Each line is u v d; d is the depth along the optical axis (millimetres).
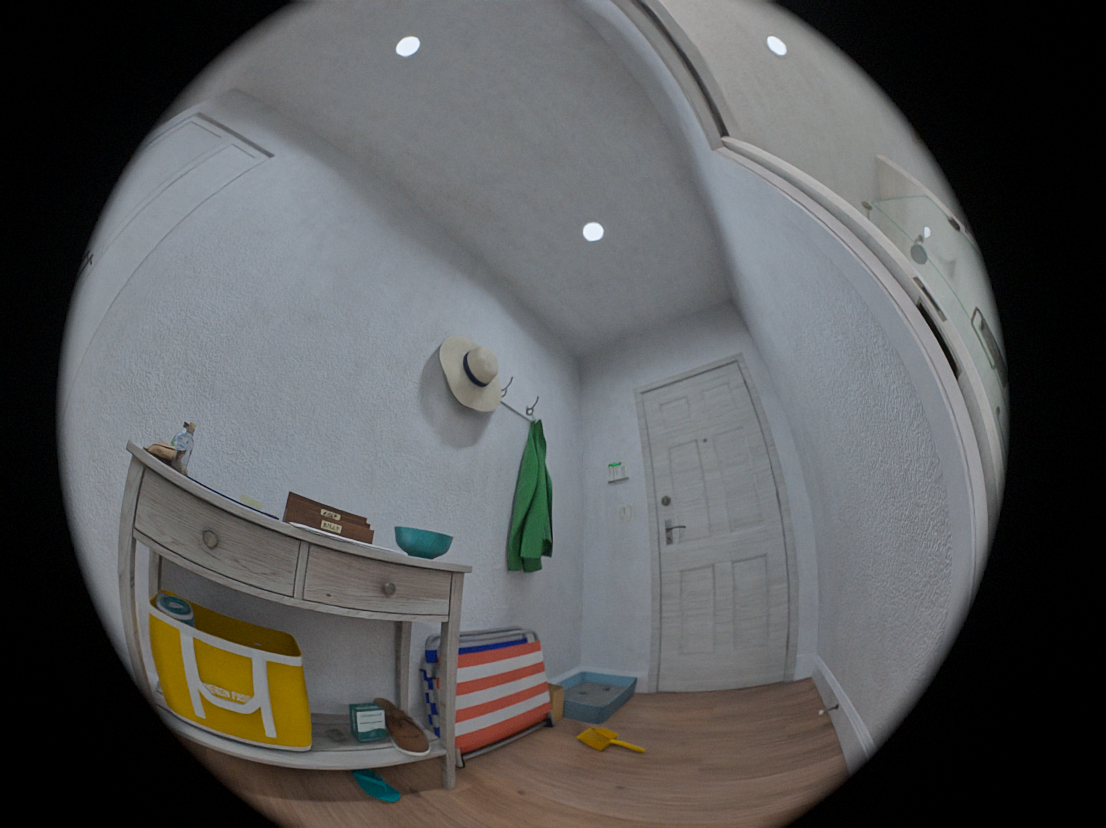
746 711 582
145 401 276
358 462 872
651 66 480
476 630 976
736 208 823
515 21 435
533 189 1344
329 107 688
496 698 759
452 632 625
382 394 1018
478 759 537
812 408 844
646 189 1267
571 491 1911
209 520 279
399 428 1044
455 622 644
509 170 1241
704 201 1199
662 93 623
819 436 815
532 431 1586
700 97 468
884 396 314
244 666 221
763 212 613
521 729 737
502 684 821
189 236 357
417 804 227
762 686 738
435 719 604
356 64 495
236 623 326
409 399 1115
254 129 451
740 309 1660
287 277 746
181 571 276
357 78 584
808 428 942
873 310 272
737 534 1275
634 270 1781
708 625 1142
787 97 397
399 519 934
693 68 374
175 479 227
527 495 1341
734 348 1698
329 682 493
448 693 529
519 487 1406
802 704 400
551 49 595
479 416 1419
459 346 1345
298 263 786
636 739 643
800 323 734
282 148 642
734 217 907
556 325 2293
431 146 1077
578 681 1308
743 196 688
